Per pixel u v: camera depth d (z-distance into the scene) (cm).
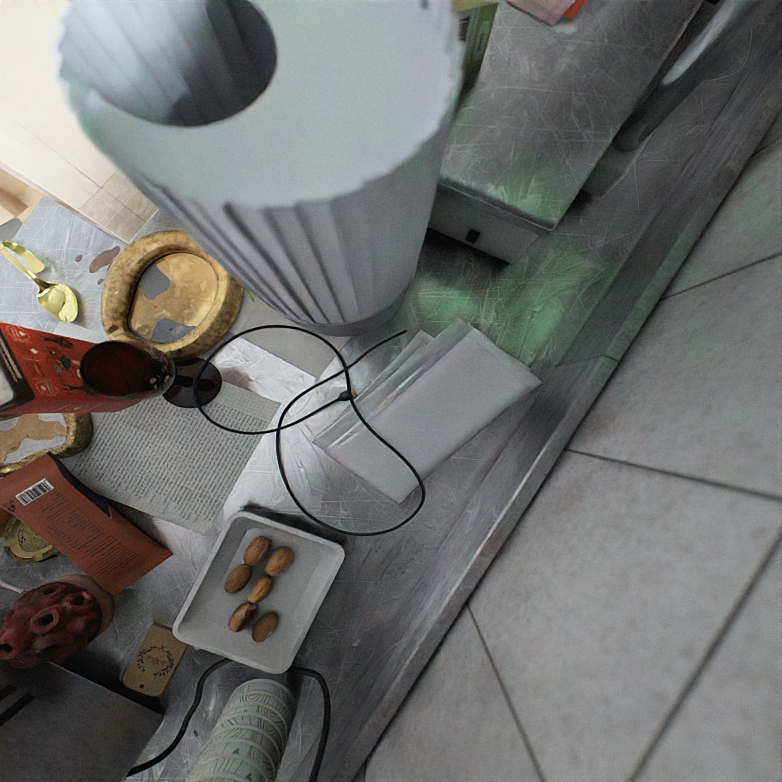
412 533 45.7
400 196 19.5
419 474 42.4
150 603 45.4
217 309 44.4
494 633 29.8
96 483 46.0
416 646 35.5
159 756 42.2
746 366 23.1
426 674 35.3
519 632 27.2
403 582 45.4
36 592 41.4
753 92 41.7
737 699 14.2
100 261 47.1
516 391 39.6
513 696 24.2
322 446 43.6
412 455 42.4
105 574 42.5
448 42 18.4
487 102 34.3
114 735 39.0
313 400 46.4
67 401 35.2
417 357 42.0
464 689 29.0
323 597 43.3
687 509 20.9
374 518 45.8
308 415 45.7
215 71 25.0
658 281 36.7
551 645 23.8
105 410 43.0
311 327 42.0
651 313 37.6
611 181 42.0
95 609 43.3
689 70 31.0
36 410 34.2
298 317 37.7
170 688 45.0
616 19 34.6
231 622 43.2
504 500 37.0
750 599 15.7
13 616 38.7
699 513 20.1
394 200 19.5
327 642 45.2
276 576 45.2
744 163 37.2
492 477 43.5
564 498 32.1
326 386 46.4
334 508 45.8
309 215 17.7
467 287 46.9
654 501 23.3
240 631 43.4
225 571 45.2
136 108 22.3
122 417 46.3
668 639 17.7
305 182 18.6
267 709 41.0
